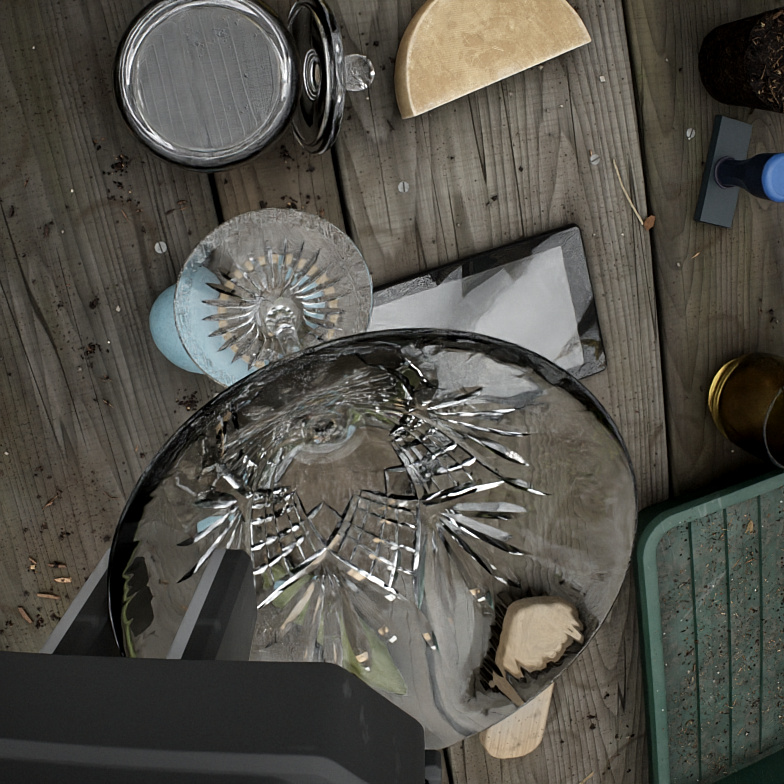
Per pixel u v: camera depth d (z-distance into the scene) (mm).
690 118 638
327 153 577
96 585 197
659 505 712
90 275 557
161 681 146
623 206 642
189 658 169
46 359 564
